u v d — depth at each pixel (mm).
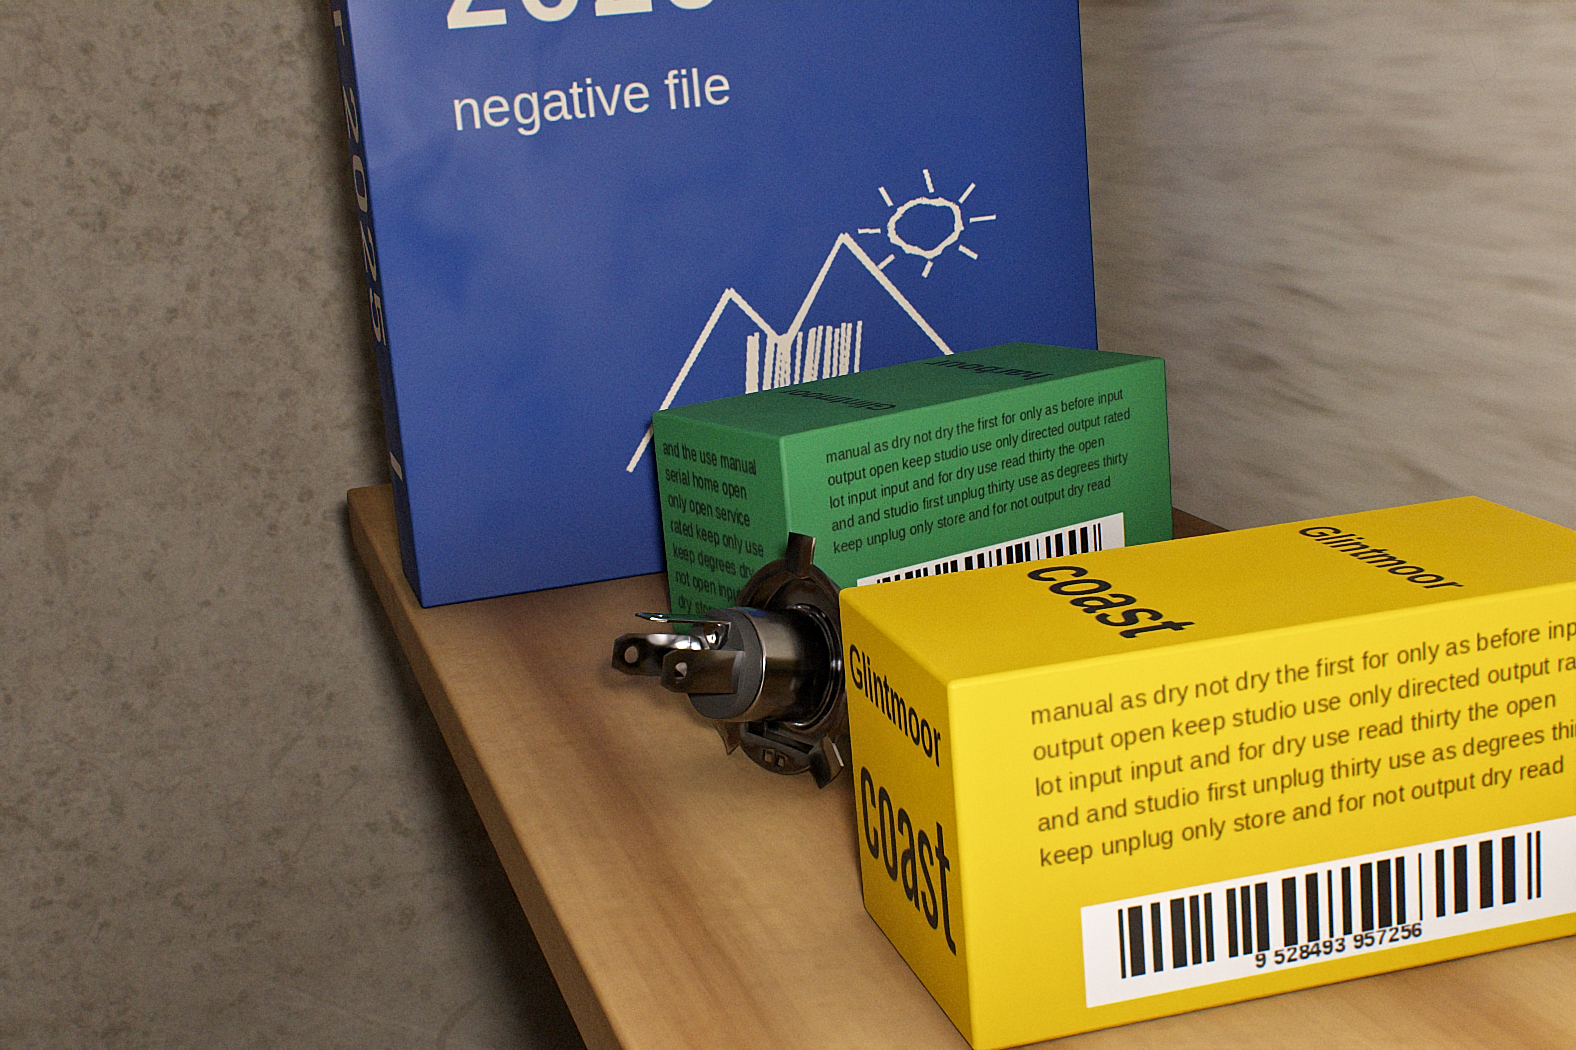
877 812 352
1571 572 329
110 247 954
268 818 1021
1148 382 547
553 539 602
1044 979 316
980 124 612
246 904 1026
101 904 1008
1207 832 317
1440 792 325
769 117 596
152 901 1014
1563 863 333
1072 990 317
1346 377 534
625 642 427
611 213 589
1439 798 326
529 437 594
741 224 599
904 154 608
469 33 569
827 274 609
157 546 984
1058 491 536
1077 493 540
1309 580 337
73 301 954
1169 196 613
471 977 1064
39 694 982
